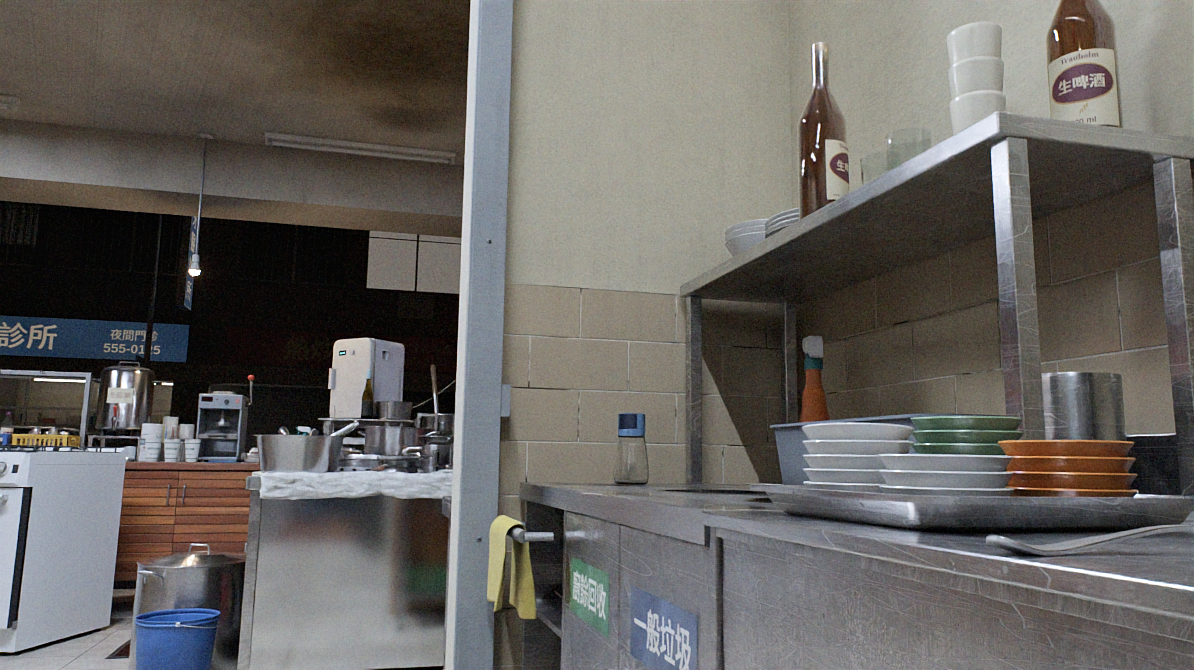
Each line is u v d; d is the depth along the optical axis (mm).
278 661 3170
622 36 1817
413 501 3373
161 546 4936
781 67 1908
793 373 1758
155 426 5160
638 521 902
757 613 627
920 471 543
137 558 4896
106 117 5394
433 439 3973
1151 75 1012
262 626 3172
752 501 897
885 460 573
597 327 1712
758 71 1891
